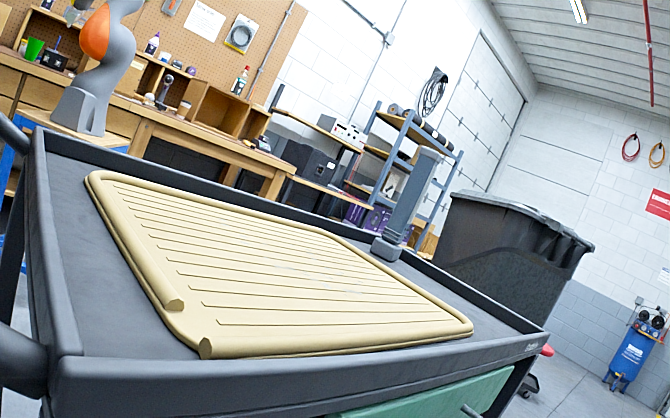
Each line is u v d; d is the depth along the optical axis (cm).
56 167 40.0
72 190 36.1
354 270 56.5
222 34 264.0
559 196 549.5
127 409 14.0
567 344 495.8
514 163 609.9
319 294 39.9
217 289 29.6
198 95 226.1
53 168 39.2
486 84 512.4
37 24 186.8
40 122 123.6
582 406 307.3
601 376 452.1
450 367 34.8
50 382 12.9
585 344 478.7
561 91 575.8
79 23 193.8
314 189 378.5
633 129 487.9
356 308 40.3
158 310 23.4
